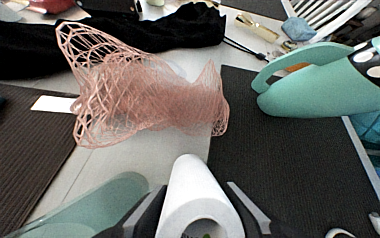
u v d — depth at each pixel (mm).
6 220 73
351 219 109
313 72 82
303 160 127
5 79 106
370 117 180
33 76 110
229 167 111
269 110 131
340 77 67
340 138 151
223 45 203
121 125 112
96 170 93
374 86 58
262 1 332
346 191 121
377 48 56
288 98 99
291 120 151
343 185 123
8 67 98
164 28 164
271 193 107
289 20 251
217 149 116
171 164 105
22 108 102
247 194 51
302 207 106
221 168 109
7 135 92
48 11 153
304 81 86
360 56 61
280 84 108
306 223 101
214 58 183
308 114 97
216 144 119
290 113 108
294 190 112
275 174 115
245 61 194
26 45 104
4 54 92
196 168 68
